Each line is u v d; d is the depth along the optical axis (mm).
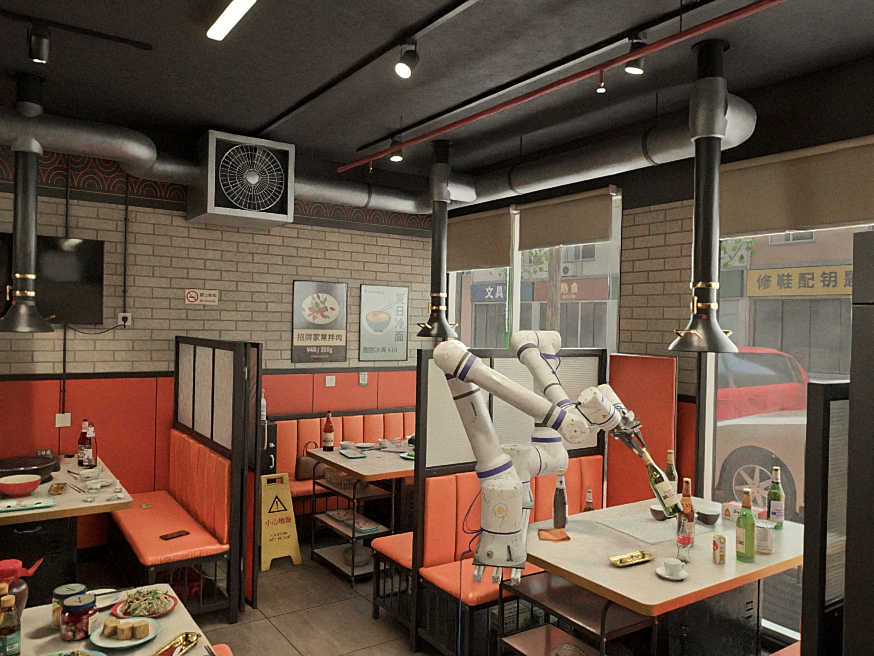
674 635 2678
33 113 3681
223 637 3562
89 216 4569
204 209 4532
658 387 3899
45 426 4444
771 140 3594
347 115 4328
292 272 5396
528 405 2611
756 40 3063
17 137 3645
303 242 5445
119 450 4700
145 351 4785
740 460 5932
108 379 4653
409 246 6014
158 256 4825
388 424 5802
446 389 3548
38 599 3518
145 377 4790
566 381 4046
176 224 4889
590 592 2859
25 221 3686
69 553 3595
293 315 5396
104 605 2161
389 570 4420
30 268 3709
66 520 3292
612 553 2791
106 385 4646
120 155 3950
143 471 4790
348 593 4173
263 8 2860
